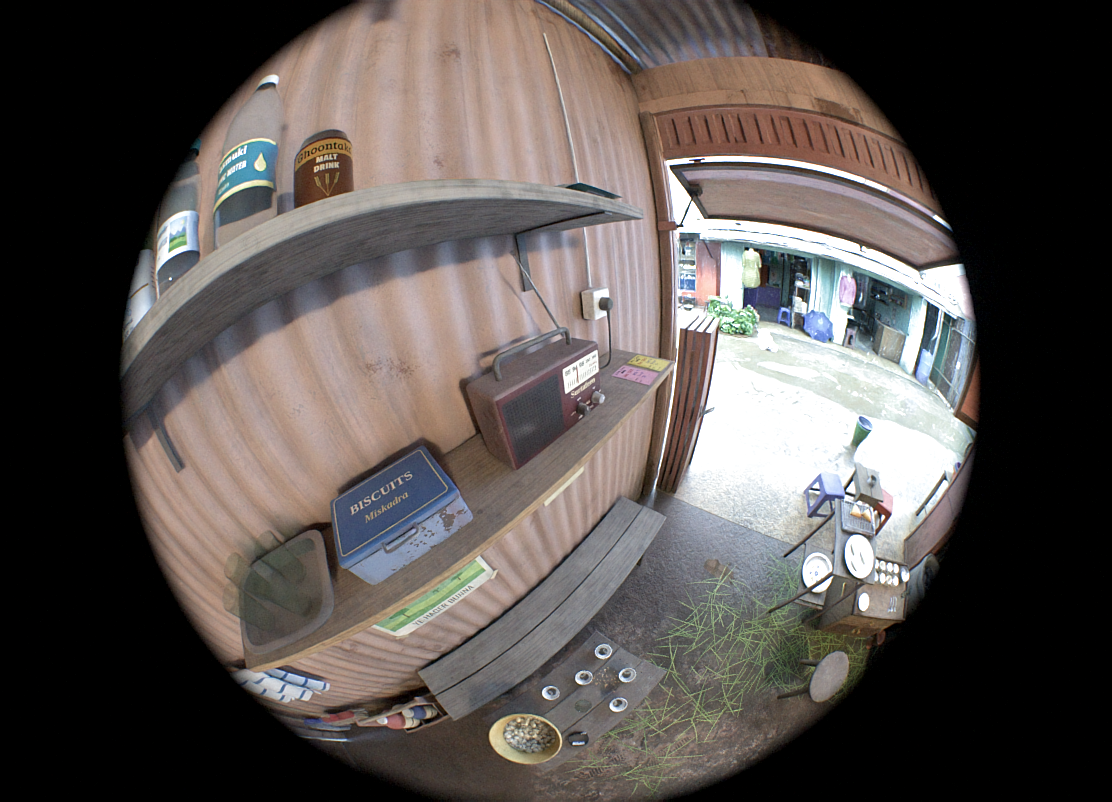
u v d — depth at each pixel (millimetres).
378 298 294
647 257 838
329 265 184
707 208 1086
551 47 237
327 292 233
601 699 361
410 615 419
